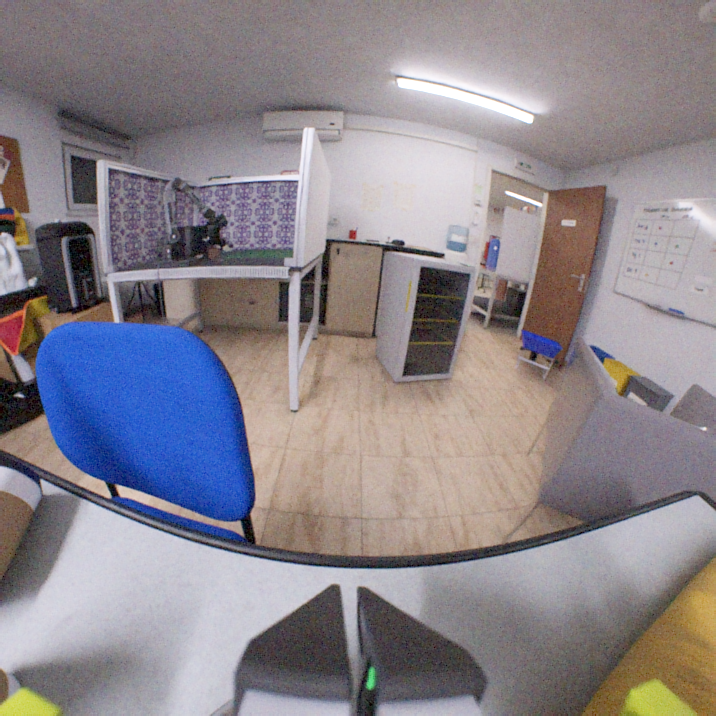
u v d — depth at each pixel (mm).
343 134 2213
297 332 1303
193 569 142
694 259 976
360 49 1061
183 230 1556
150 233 1445
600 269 1924
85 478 790
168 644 91
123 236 1187
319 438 1341
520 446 1339
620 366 1677
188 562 146
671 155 986
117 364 276
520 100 1250
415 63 1143
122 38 718
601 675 74
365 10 745
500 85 1157
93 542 130
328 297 2455
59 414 284
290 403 1481
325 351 2277
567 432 666
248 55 1083
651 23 407
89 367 275
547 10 536
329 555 177
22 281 1039
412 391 1826
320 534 855
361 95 1690
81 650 71
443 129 2134
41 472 163
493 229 8807
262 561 162
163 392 279
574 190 1916
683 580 107
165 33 765
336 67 1277
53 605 83
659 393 1140
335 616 61
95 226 1907
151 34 747
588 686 71
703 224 882
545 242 2543
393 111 1947
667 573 116
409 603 140
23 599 78
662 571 119
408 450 1309
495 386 1976
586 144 1457
